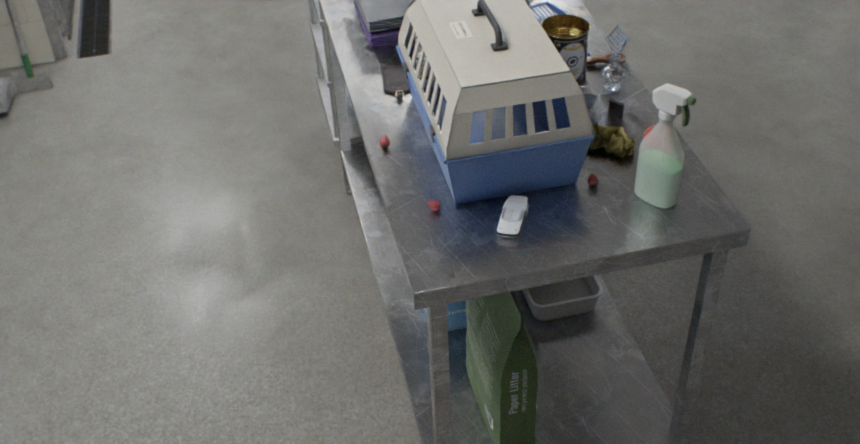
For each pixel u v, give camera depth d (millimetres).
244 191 3581
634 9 4530
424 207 2076
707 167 3622
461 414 2538
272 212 3487
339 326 3059
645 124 2284
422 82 2115
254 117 3940
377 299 3145
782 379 2856
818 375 2864
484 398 2440
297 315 3100
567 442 2463
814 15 4447
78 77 4201
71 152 3790
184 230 3425
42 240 3403
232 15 4580
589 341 2718
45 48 4251
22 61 4061
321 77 3848
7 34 4171
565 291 2832
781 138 3746
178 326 3076
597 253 1954
